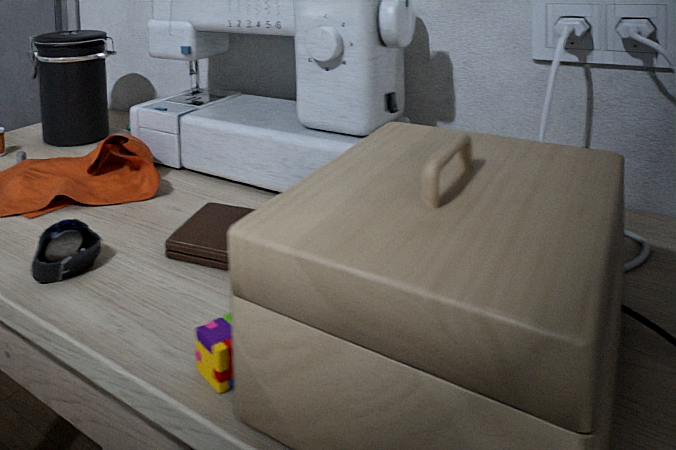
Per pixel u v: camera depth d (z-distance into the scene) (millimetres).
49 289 544
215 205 676
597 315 271
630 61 651
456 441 288
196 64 930
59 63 971
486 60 756
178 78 1112
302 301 339
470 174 446
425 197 389
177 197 748
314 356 337
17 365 607
